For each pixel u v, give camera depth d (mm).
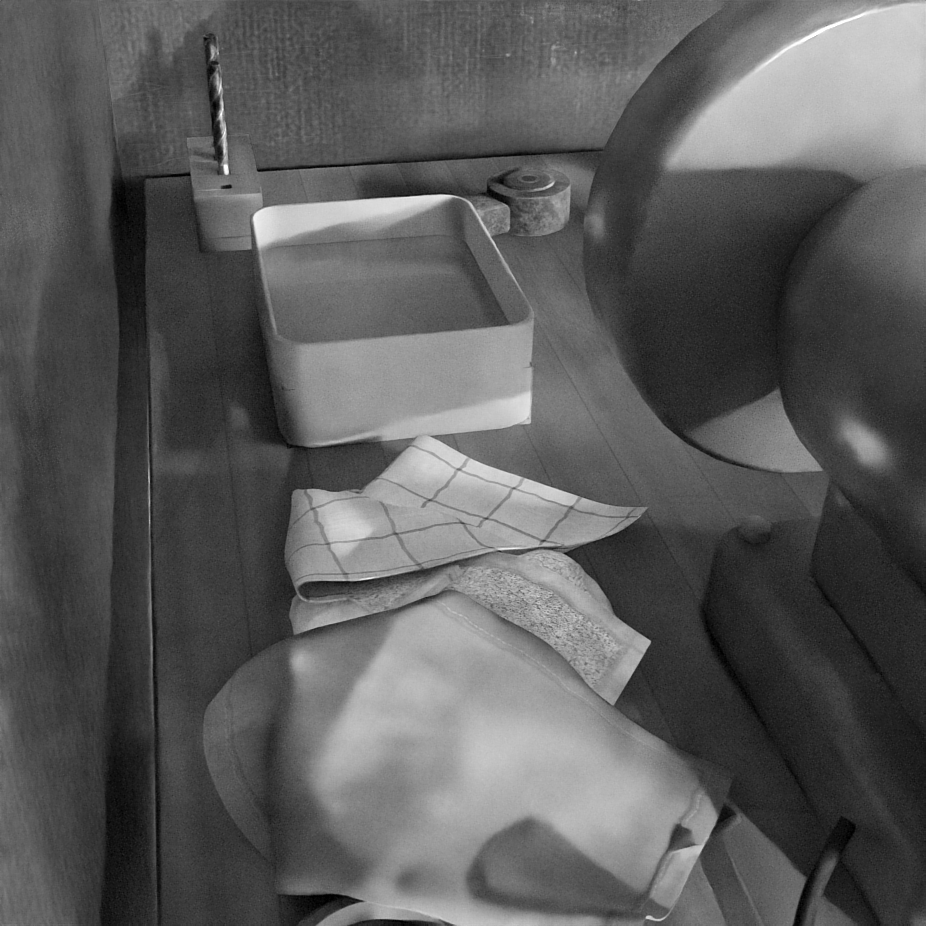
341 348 678
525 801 487
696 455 716
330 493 629
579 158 1116
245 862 475
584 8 1111
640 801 491
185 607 597
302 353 675
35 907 332
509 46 1114
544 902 446
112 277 853
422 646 522
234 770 510
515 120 1154
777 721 514
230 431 727
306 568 566
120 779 568
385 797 479
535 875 469
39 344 458
